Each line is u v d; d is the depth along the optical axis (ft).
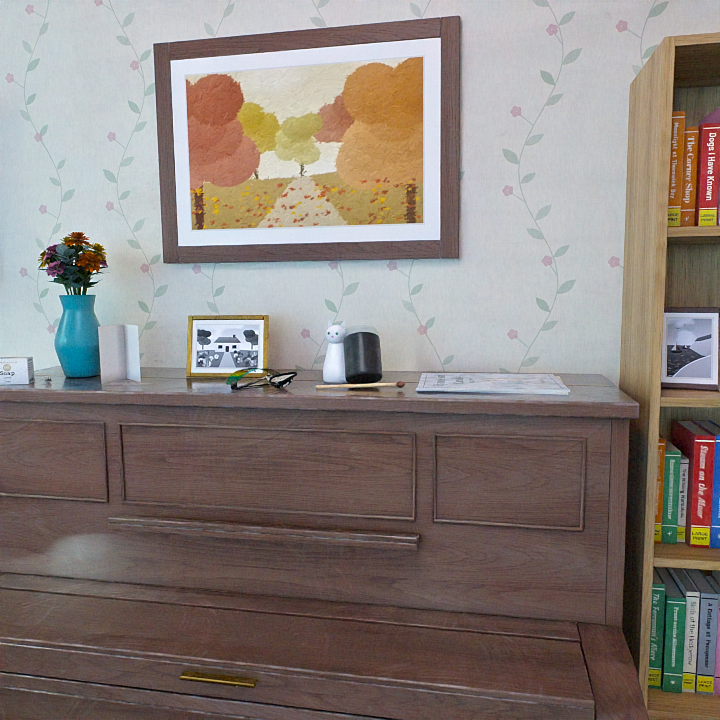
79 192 5.739
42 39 5.641
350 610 4.235
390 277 5.283
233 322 5.001
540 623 4.047
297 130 5.213
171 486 4.503
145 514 4.568
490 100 4.975
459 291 5.187
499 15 4.892
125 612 4.257
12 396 4.588
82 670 3.889
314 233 5.282
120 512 4.606
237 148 5.327
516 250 5.064
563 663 3.631
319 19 5.157
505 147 4.992
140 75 5.504
